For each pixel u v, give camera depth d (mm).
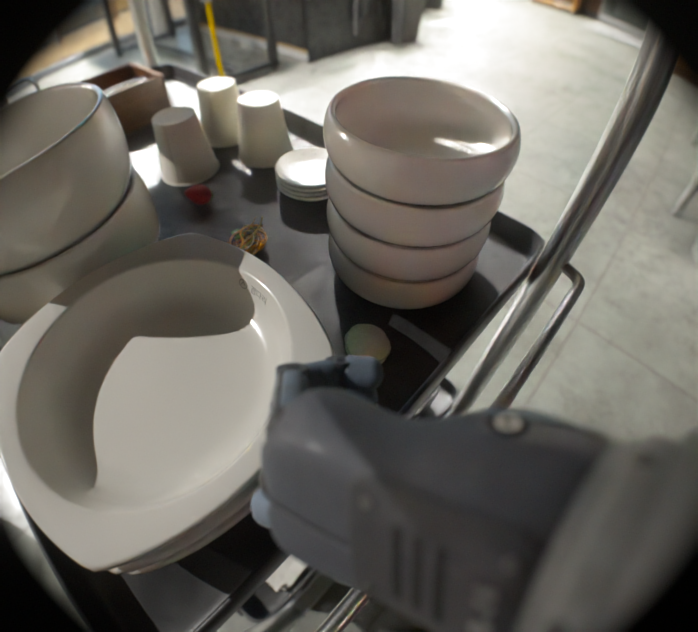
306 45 2077
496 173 209
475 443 71
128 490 178
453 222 228
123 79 541
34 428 180
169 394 216
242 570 197
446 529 65
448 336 300
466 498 66
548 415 77
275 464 94
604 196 249
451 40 2597
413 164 197
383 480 75
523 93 1983
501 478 65
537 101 1922
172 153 392
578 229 275
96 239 244
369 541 76
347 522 81
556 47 2731
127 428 202
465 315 313
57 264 229
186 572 194
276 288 232
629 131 210
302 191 376
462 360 898
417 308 297
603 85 2223
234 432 203
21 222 194
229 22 2383
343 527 82
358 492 77
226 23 2410
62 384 211
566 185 1398
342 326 303
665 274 1112
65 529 142
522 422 74
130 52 2424
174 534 145
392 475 76
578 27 3433
